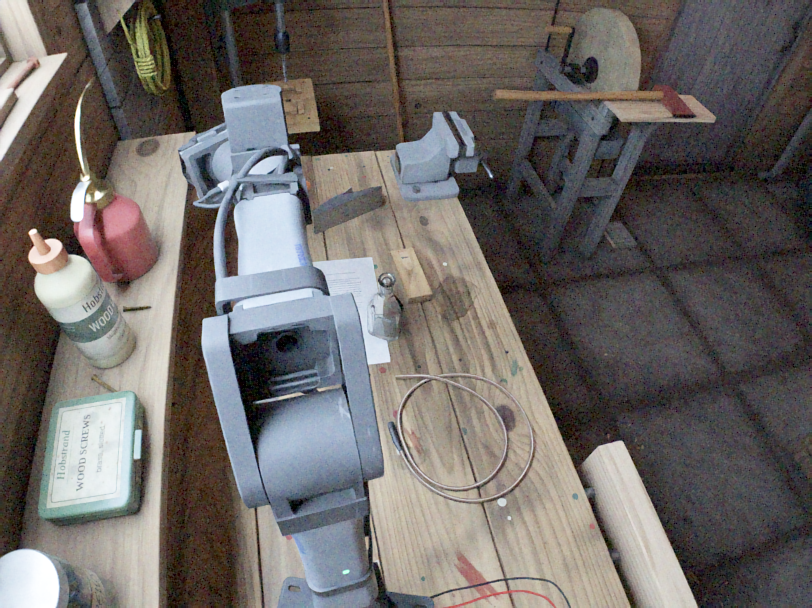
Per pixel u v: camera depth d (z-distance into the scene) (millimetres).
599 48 1674
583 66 1747
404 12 1722
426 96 2026
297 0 1603
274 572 574
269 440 270
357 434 277
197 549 582
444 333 825
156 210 624
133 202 521
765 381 1866
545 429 724
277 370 300
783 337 2026
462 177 2427
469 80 2008
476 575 588
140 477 400
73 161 569
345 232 964
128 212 504
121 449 391
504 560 602
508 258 2202
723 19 2098
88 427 400
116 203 495
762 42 2234
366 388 273
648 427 1704
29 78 460
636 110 1504
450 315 850
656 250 2317
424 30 1794
